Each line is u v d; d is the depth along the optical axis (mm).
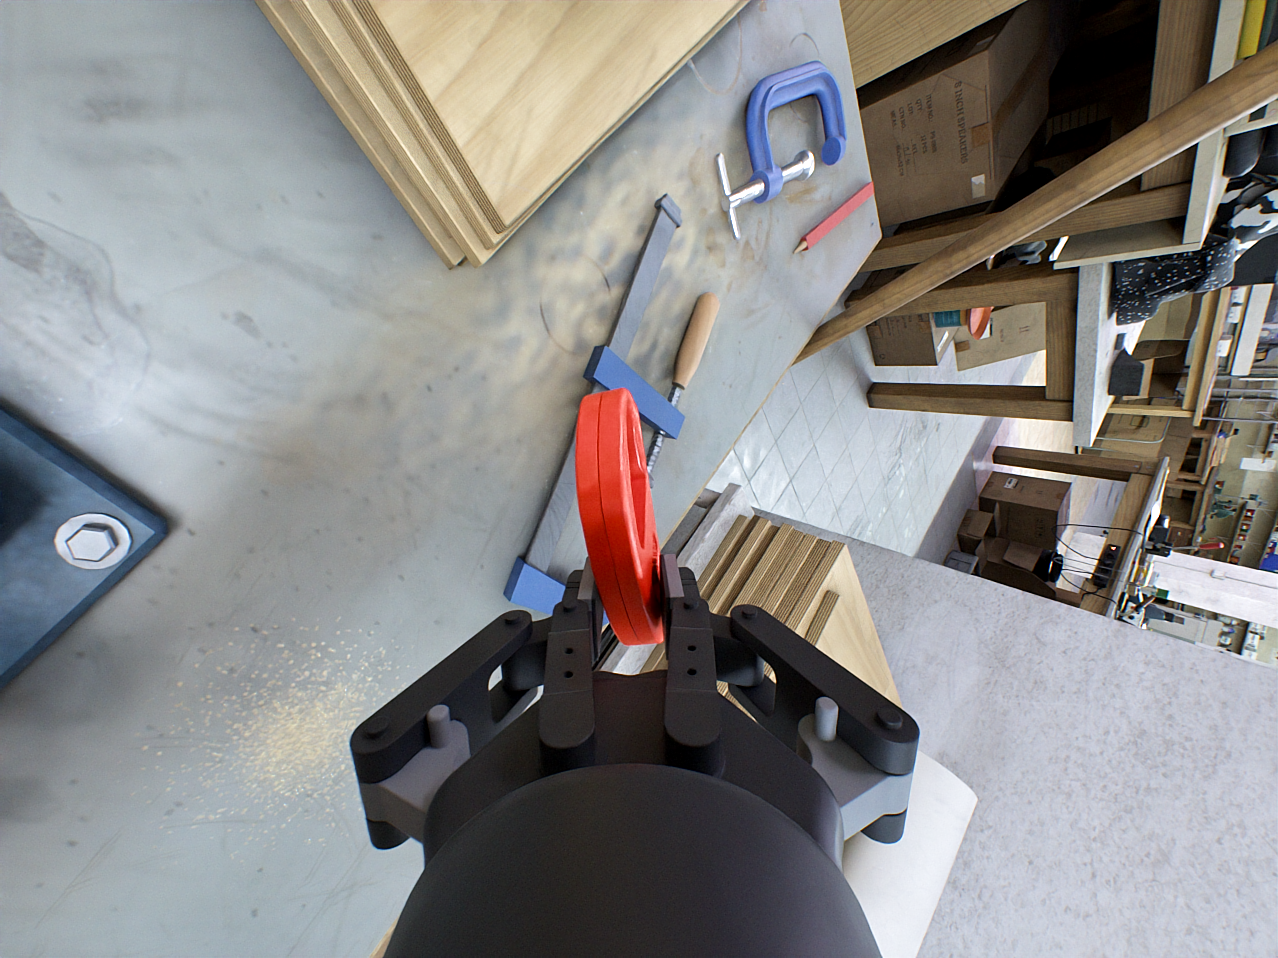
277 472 259
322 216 250
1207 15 910
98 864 244
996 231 354
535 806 56
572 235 336
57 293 202
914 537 2794
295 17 209
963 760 739
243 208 231
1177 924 541
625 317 362
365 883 333
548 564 360
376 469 288
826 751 103
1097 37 1809
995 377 3112
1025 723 724
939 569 942
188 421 234
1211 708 627
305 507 270
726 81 392
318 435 267
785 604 470
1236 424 6652
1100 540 5474
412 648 322
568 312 345
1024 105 1407
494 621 143
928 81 1328
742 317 455
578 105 216
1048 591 3156
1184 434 4399
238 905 287
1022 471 3893
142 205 212
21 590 202
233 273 234
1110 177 293
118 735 240
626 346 367
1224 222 1197
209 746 263
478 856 54
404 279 278
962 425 2921
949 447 2861
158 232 216
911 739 95
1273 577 4490
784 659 121
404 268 277
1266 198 1161
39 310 200
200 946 279
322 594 283
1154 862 577
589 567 178
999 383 3179
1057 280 1369
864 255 560
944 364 2600
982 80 1252
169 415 229
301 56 216
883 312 462
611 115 226
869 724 99
